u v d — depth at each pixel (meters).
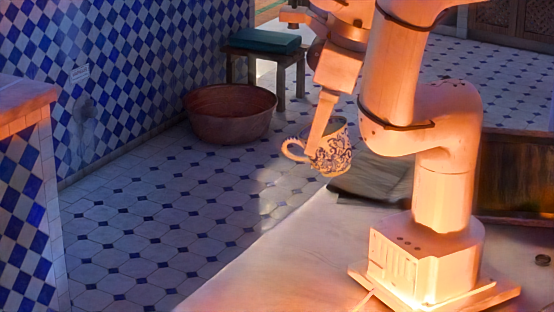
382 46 1.047
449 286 1.215
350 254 1.375
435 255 1.188
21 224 1.998
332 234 1.429
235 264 1.347
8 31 2.885
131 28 3.452
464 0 1.031
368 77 1.084
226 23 4.020
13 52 2.929
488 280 1.264
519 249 1.387
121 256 2.900
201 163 3.518
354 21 1.257
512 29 4.802
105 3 3.282
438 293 1.208
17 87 1.995
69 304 2.209
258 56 3.913
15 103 1.910
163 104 3.746
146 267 2.844
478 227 1.255
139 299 2.683
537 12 4.706
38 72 3.058
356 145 3.680
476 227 1.255
